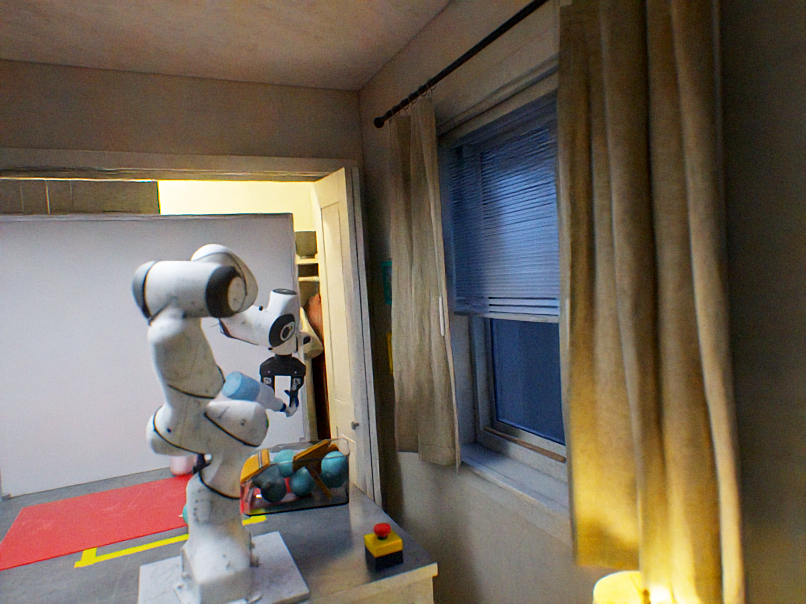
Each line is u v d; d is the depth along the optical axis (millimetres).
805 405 888
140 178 2191
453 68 1569
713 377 909
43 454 1947
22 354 1919
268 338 1444
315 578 1245
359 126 2511
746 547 998
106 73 2104
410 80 2037
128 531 1559
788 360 905
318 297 2807
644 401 1019
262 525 1535
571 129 1129
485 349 1990
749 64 927
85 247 1989
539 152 1499
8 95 1984
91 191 2126
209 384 1120
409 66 2035
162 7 1676
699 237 905
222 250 1177
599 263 1122
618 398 1113
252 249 2220
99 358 2010
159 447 1192
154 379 2083
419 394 1859
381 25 1877
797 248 880
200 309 1067
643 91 1010
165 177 2227
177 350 1045
